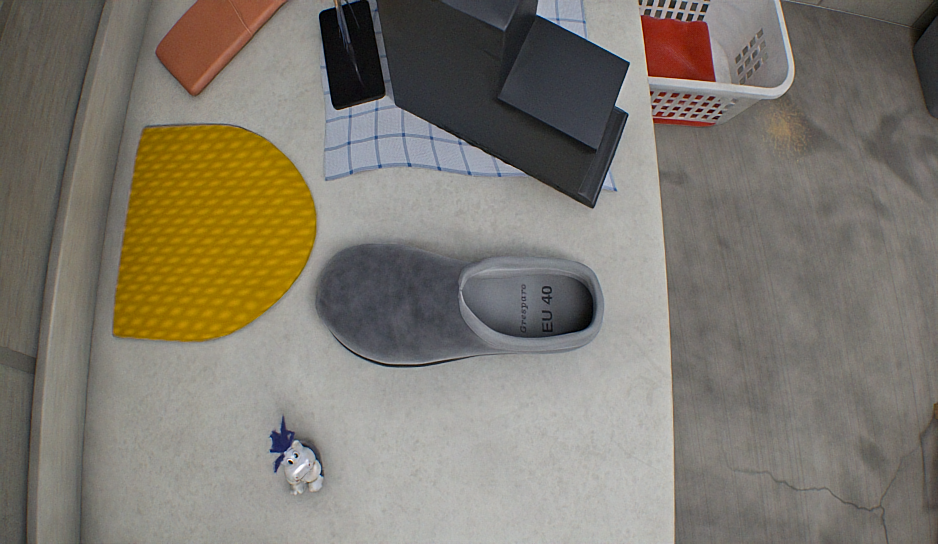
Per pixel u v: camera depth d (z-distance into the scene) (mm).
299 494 542
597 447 574
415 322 539
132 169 642
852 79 1716
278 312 604
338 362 592
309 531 552
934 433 1434
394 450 572
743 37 1621
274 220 618
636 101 666
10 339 473
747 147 1644
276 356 593
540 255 621
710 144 1644
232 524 551
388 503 560
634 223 630
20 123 482
